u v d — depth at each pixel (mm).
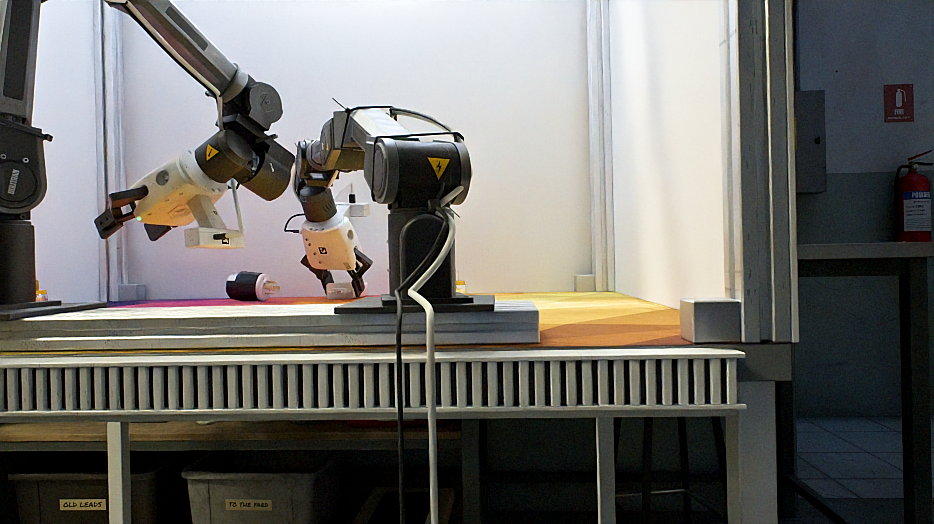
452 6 1324
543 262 1315
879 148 3265
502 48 1319
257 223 1347
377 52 1333
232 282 1210
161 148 1358
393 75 1331
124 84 1362
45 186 618
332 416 538
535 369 490
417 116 721
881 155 3264
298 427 1520
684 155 786
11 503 1698
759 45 518
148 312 595
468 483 1446
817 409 3286
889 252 1362
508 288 1319
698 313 514
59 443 1511
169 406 505
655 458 2134
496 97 1320
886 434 2958
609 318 737
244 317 544
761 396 520
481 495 1922
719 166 664
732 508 538
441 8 1325
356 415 537
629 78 1093
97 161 1324
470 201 1323
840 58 3275
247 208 1348
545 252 1315
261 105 848
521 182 1317
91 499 1571
